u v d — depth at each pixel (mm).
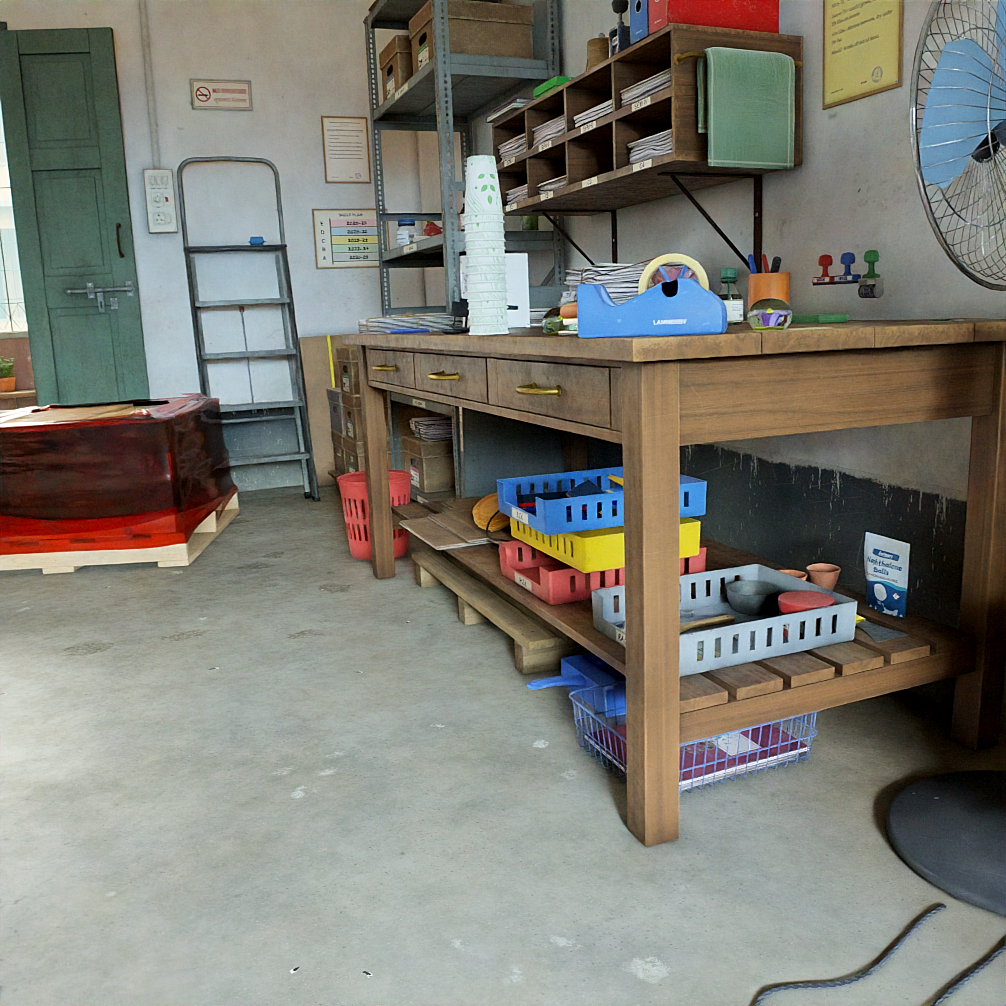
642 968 1129
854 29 1824
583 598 1886
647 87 1996
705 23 1901
